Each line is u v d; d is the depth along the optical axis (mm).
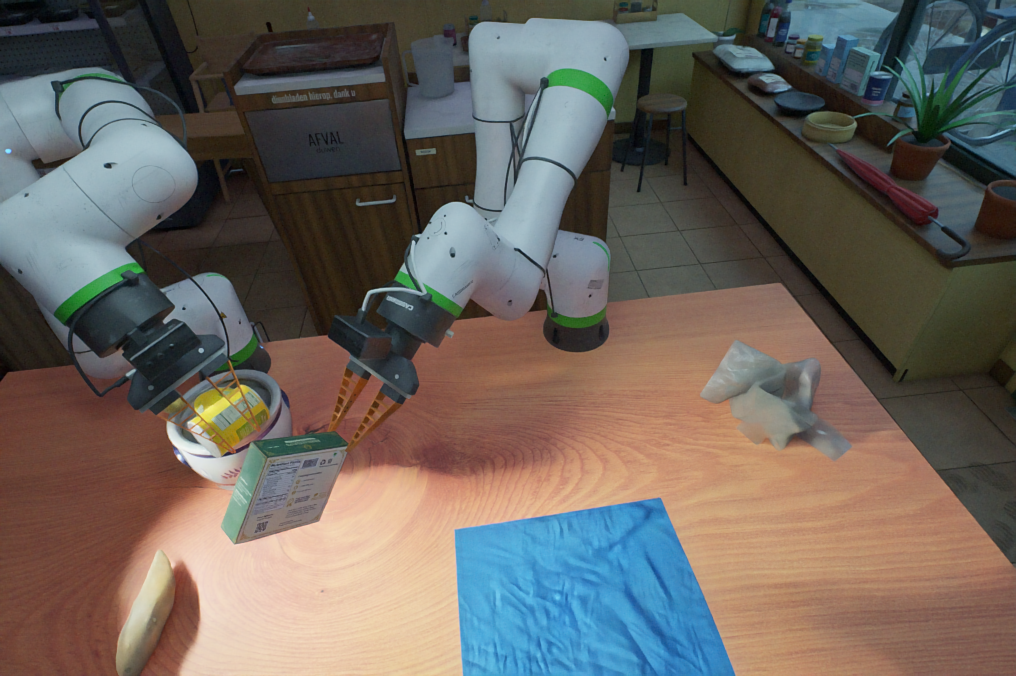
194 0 3268
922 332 1979
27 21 2887
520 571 928
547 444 1118
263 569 957
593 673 810
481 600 896
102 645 879
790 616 853
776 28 3133
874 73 2464
